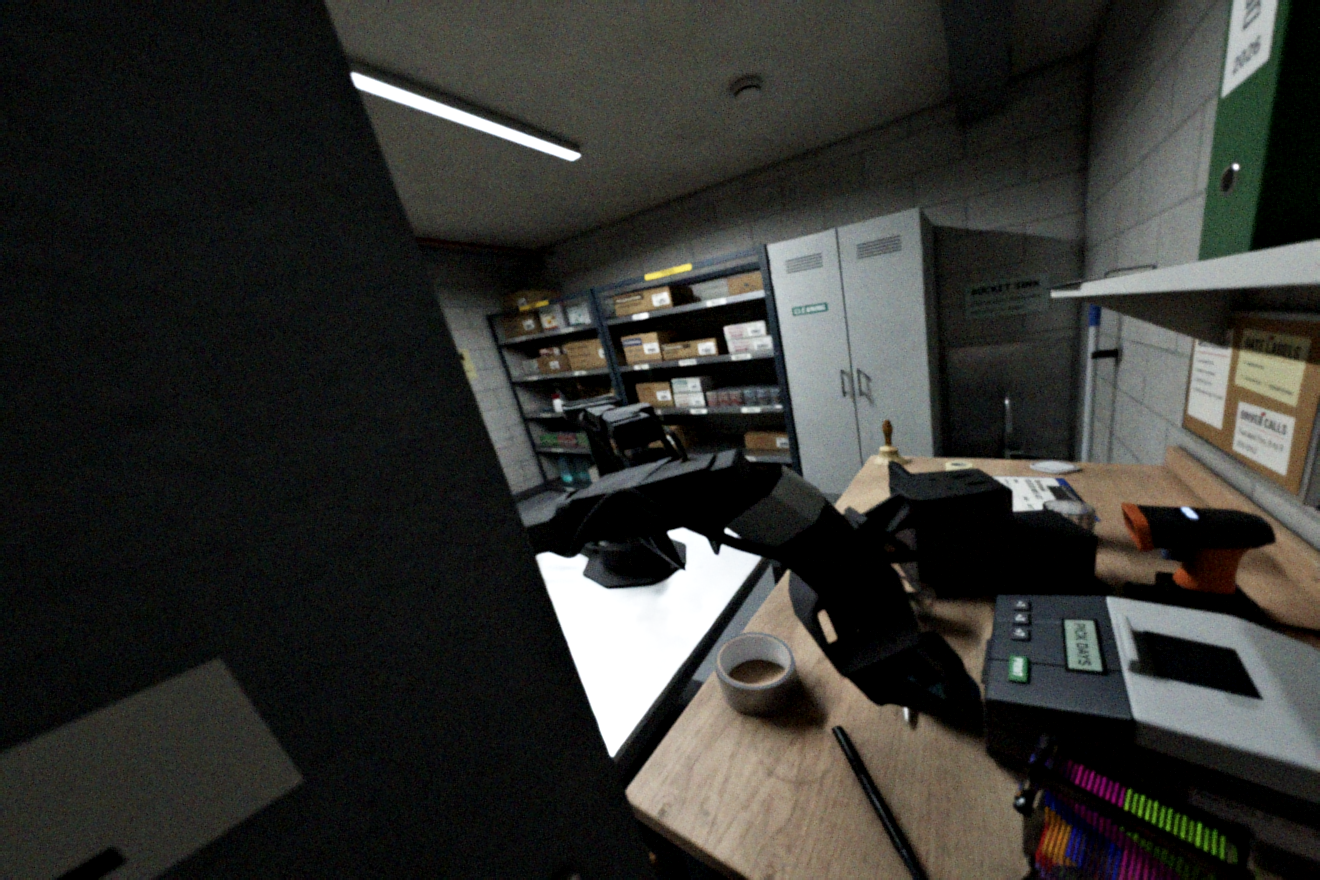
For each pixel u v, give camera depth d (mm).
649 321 2896
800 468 2366
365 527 139
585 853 209
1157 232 1022
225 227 114
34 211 93
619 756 481
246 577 118
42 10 93
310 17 125
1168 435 978
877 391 1946
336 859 135
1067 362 1936
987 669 394
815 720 448
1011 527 561
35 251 93
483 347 3286
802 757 411
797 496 230
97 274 99
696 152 2004
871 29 1309
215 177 112
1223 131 253
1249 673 322
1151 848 245
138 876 105
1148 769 310
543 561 951
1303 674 324
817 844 341
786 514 225
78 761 98
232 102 114
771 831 354
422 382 150
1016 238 1878
